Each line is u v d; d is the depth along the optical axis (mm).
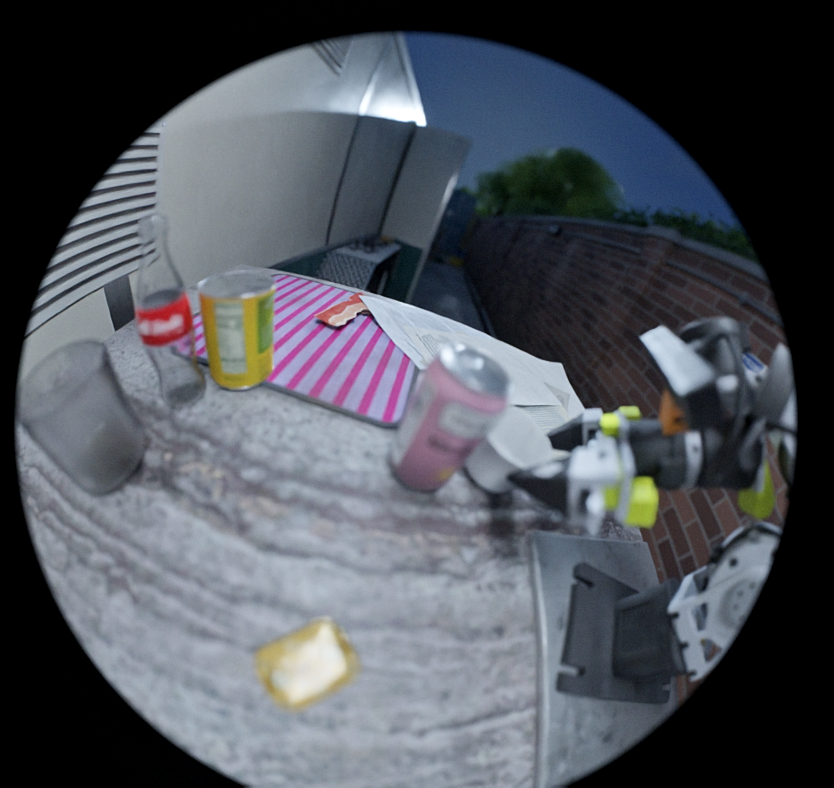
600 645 142
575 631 150
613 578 196
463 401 153
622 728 84
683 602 100
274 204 623
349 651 115
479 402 153
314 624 122
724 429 102
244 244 596
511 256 3444
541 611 169
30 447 86
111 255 211
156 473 153
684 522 629
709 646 75
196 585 119
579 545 228
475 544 211
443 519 220
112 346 207
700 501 584
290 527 173
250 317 192
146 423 174
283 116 375
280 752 65
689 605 94
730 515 437
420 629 150
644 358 1027
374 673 121
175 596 107
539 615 169
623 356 1188
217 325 181
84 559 82
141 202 207
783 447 61
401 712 105
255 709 81
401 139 1383
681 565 570
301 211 805
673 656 82
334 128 620
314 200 848
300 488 197
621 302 1188
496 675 134
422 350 405
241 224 533
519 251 3156
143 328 130
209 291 167
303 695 88
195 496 158
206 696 74
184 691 69
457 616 163
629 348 1145
